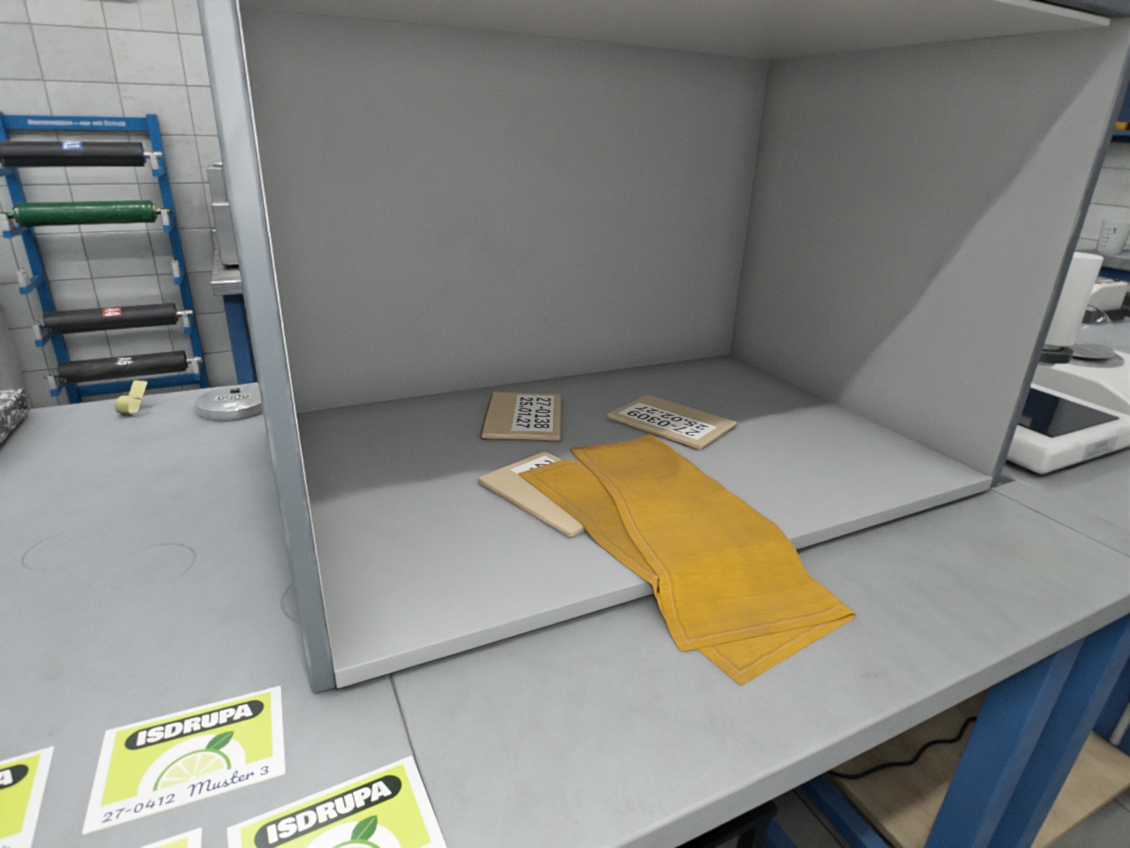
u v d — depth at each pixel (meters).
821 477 0.674
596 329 0.923
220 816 0.345
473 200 0.780
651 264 0.922
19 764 0.366
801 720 0.417
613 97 0.806
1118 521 0.655
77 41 1.980
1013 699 0.651
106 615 0.484
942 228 0.696
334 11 0.617
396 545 0.541
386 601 0.476
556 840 0.341
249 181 0.292
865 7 0.514
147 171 2.185
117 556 0.550
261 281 0.309
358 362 0.793
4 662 0.437
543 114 0.777
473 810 0.354
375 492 0.618
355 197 0.721
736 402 0.860
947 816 0.743
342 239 0.732
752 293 0.980
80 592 0.506
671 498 0.618
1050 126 0.586
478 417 0.788
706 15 0.578
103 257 2.222
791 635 0.488
